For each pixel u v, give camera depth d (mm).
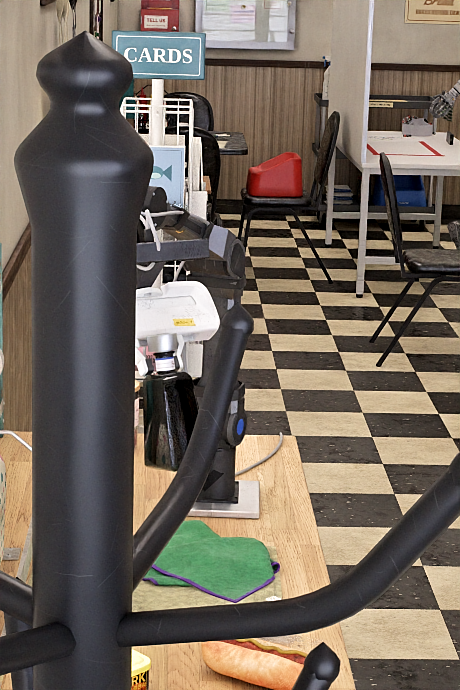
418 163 7788
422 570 4476
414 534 589
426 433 5746
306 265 8707
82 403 622
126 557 653
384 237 9622
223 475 2426
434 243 9278
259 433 5687
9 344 3595
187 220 2183
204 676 1878
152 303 2034
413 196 9840
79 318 613
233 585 2126
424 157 8020
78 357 617
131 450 644
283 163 8139
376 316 7550
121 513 644
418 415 5965
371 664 3879
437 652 3956
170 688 1845
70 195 596
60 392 622
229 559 2167
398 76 10087
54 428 628
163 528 727
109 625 652
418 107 9615
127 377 631
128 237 615
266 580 2145
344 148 8394
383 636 4039
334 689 1855
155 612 653
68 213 600
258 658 1838
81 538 637
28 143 603
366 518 4871
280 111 10121
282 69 10050
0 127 3352
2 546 2164
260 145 10175
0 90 3338
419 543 591
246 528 2358
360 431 5746
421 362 6733
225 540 2223
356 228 9902
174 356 2017
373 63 10048
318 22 9982
